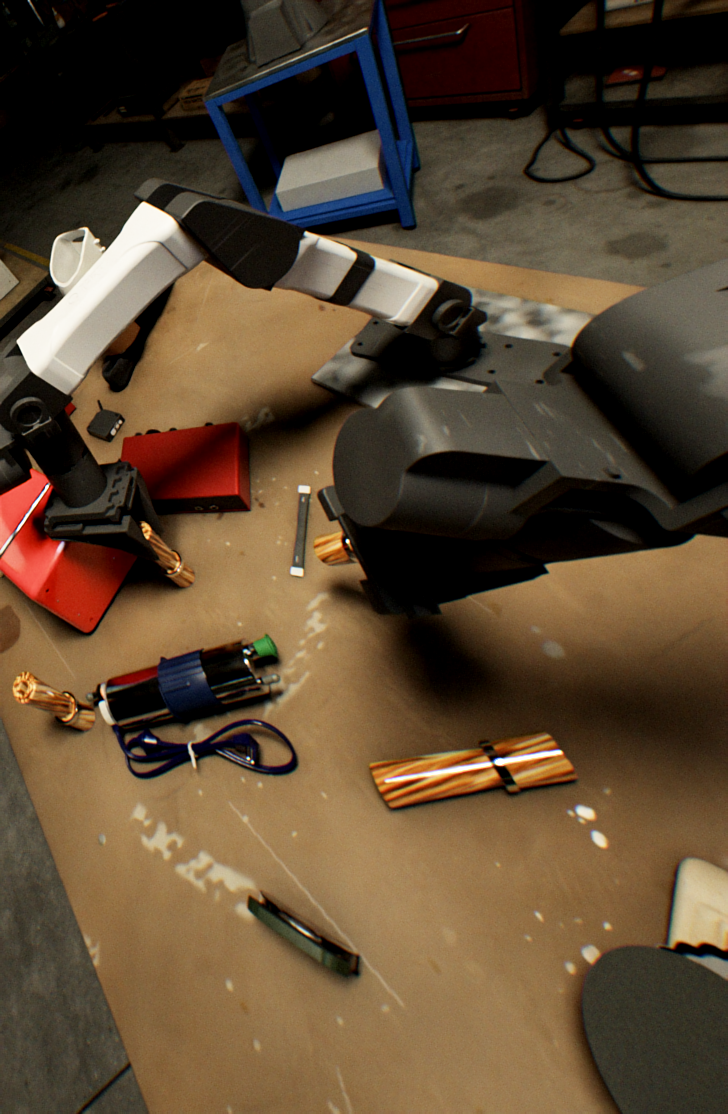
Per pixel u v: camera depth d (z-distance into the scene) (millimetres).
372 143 1753
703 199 1225
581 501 199
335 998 358
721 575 377
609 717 366
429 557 284
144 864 472
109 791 528
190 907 434
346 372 666
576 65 1736
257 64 1575
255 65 1606
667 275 1177
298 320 783
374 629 484
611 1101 278
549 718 383
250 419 721
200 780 489
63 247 893
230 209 398
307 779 444
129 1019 411
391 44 1606
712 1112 241
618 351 187
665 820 325
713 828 313
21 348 488
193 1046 382
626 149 1435
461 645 440
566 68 1754
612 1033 264
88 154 4112
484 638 434
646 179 1287
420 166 1876
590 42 1716
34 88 5452
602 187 1407
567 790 357
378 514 222
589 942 314
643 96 1175
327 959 339
